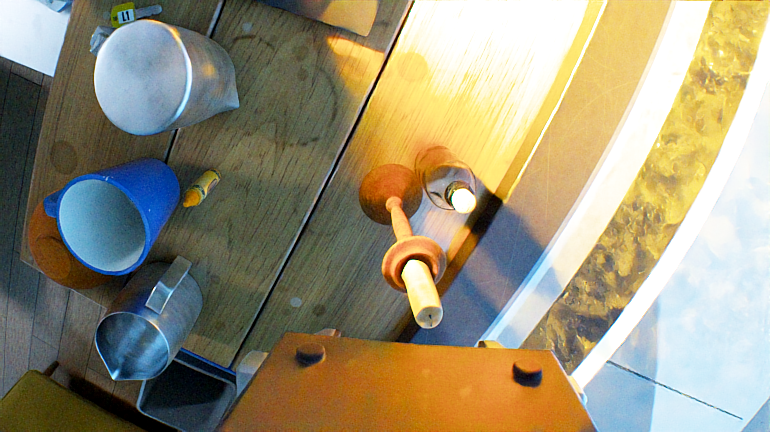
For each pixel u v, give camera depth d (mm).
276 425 61
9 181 1578
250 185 400
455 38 325
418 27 329
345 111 362
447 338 385
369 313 419
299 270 418
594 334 400
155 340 438
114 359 387
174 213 424
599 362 409
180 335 383
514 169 337
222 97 344
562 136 307
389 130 360
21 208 1606
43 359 1881
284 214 403
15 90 1445
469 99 338
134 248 365
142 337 435
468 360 77
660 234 350
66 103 409
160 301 361
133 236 387
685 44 255
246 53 362
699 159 316
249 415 64
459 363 76
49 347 1840
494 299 363
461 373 72
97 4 371
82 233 354
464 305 371
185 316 399
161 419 1252
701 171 319
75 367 1846
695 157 317
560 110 302
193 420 1289
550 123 307
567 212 325
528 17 306
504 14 310
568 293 392
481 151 349
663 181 334
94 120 409
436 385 69
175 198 396
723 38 272
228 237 421
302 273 419
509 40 316
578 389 82
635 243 360
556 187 321
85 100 404
